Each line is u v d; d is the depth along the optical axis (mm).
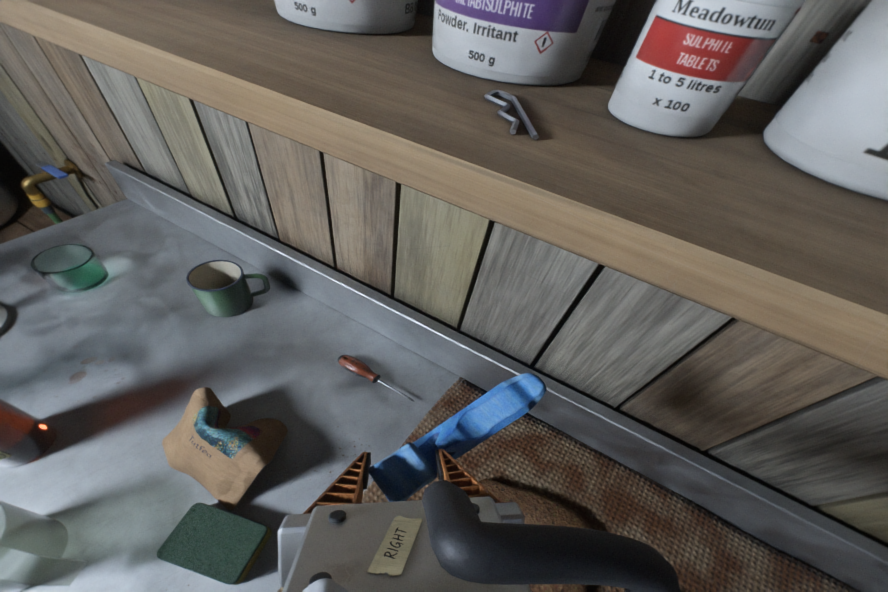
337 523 142
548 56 210
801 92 180
